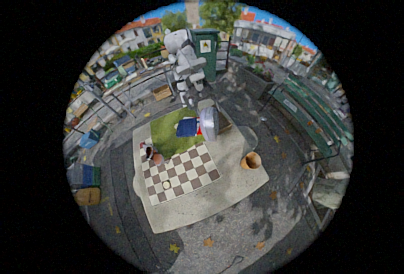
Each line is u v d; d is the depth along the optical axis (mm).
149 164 410
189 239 721
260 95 1507
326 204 584
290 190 927
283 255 507
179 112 550
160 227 281
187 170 402
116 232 619
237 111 1522
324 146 741
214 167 408
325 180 764
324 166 968
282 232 678
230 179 384
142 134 489
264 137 1298
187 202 341
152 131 492
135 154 432
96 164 1064
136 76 917
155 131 491
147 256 545
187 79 225
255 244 656
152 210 314
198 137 461
